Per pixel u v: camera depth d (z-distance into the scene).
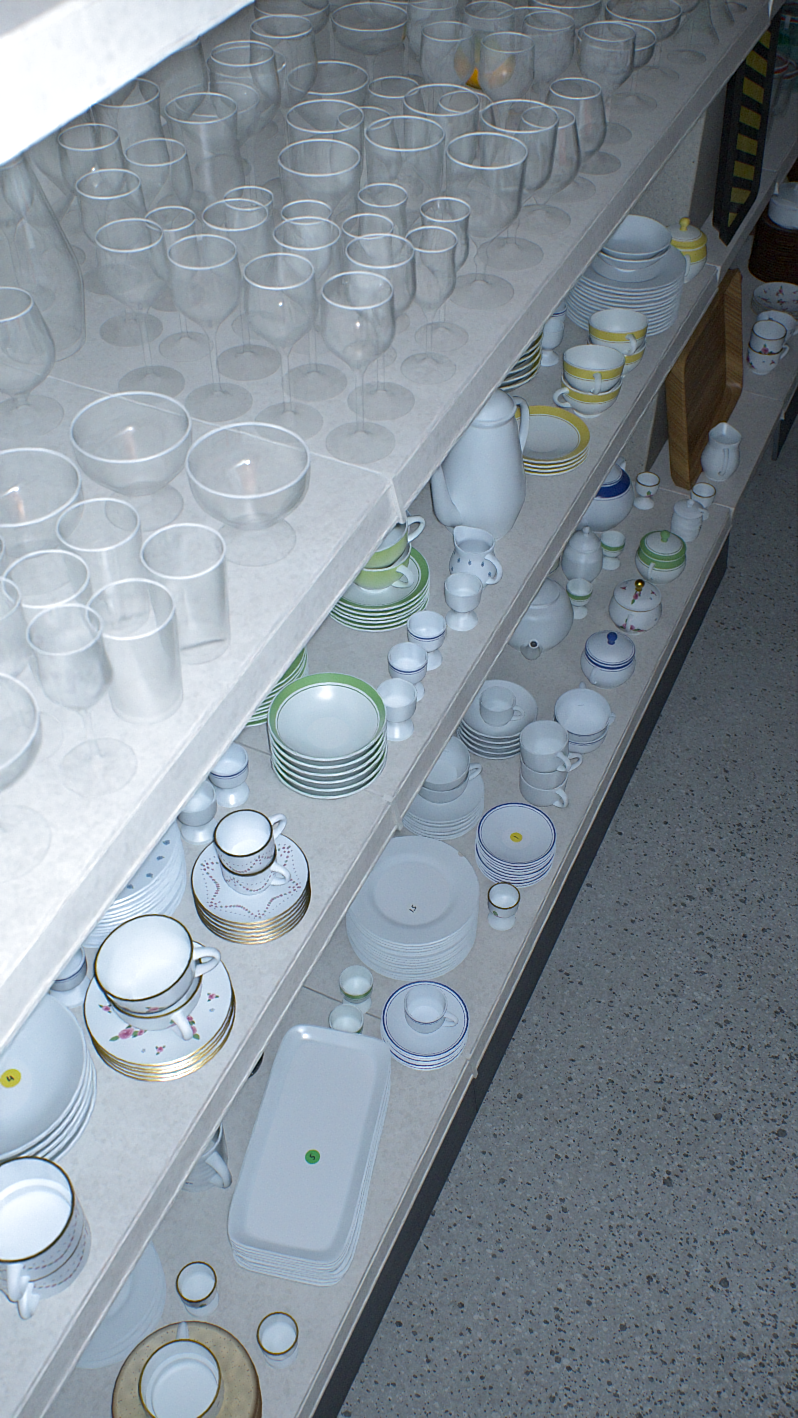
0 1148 1.111
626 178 1.558
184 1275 1.553
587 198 1.514
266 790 1.484
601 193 1.522
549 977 2.072
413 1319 1.718
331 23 1.882
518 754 2.124
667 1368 1.678
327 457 1.171
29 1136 1.116
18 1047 1.191
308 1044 1.724
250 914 1.311
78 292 1.363
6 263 1.404
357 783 1.421
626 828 2.276
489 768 2.157
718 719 2.452
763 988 2.060
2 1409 1.044
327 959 1.907
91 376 1.256
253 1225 1.560
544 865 1.958
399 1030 1.776
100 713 0.956
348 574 1.113
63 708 0.959
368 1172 1.623
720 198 2.313
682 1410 1.644
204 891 1.328
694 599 2.489
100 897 0.883
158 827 0.929
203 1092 1.233
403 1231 1.706
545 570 1.793
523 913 1.963
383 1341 1.699
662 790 2.334
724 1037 2.002
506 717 2.104
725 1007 2.037
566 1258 1.773
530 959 1.983
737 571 2.740
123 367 1.267
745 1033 2.006
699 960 2.095
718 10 1.929
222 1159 1.613
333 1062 1.706
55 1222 1.100
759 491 2.925
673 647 2.408
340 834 1.442
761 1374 1.673
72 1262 1.076
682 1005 2.039
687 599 2.446
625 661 2.224
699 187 2.281
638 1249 1.782
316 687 1.466
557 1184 1.843
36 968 0.836
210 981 1.266
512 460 1.691
